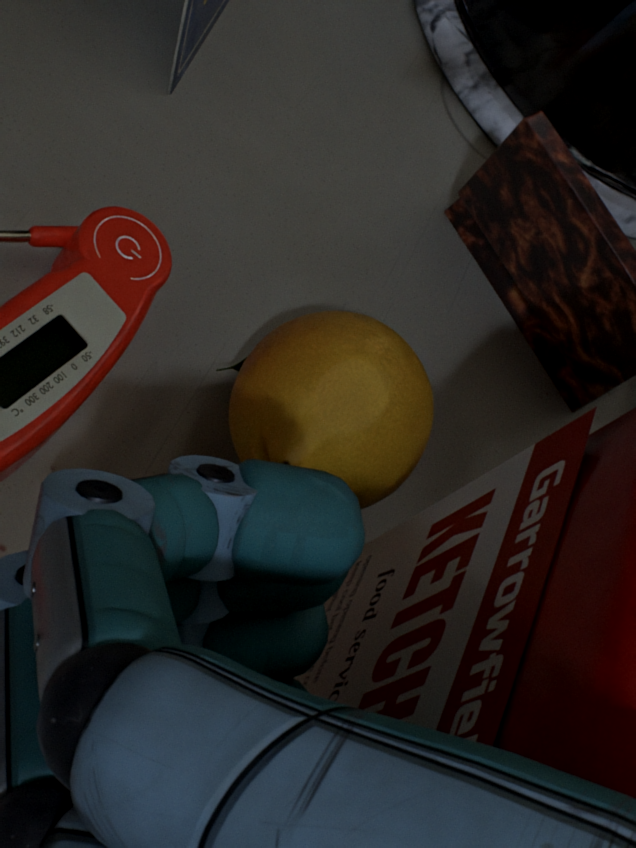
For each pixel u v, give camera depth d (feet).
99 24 1.409
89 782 0.395
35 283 1.096
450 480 1.358
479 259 1.553
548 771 0.375
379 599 0.898
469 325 1.496
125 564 0.498
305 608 0.703
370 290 1.434
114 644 0.438
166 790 0.380
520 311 1.531
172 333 1.253
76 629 0.451
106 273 1.137
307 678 0.912
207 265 1.321
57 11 1.384
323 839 0.358
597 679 0.595
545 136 1.342
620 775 0.547
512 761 0.377
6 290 1.172
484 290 1.542
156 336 1.240
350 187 1.501
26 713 0.509
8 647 0.561
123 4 1.447
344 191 1.492
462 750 0.380
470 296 1.522
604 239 1.316
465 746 0.384
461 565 0.817
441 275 1.512
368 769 0.371
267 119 1.481
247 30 1.542
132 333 1.125
